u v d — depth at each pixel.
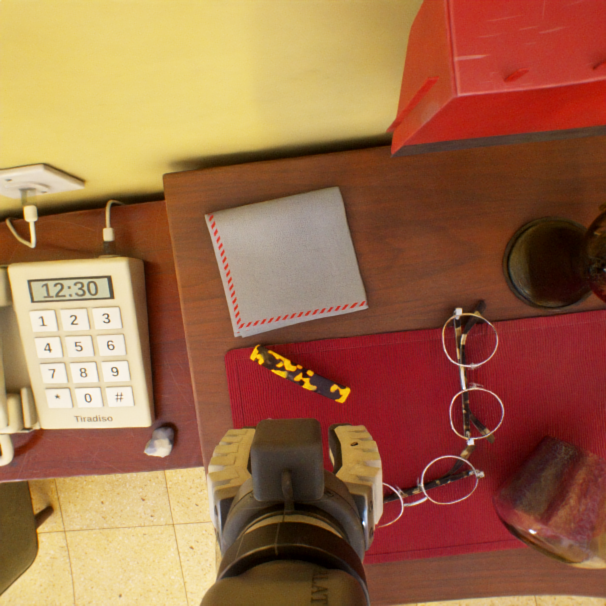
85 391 0.528
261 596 0.111
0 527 1.068
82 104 0.298
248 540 0.137
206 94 0.308
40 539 1.363
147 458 0.565
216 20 0.223
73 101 0.291
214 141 0.404
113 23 0.216
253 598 0.110
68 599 1.369
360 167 0.430
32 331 0.516
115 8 0.205
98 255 0.554
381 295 0.435
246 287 0.432
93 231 0.552
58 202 0.554
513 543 0.441
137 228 0.550
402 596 0.450
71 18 0.210
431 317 0.435
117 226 0.551
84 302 0.507
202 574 1.351
